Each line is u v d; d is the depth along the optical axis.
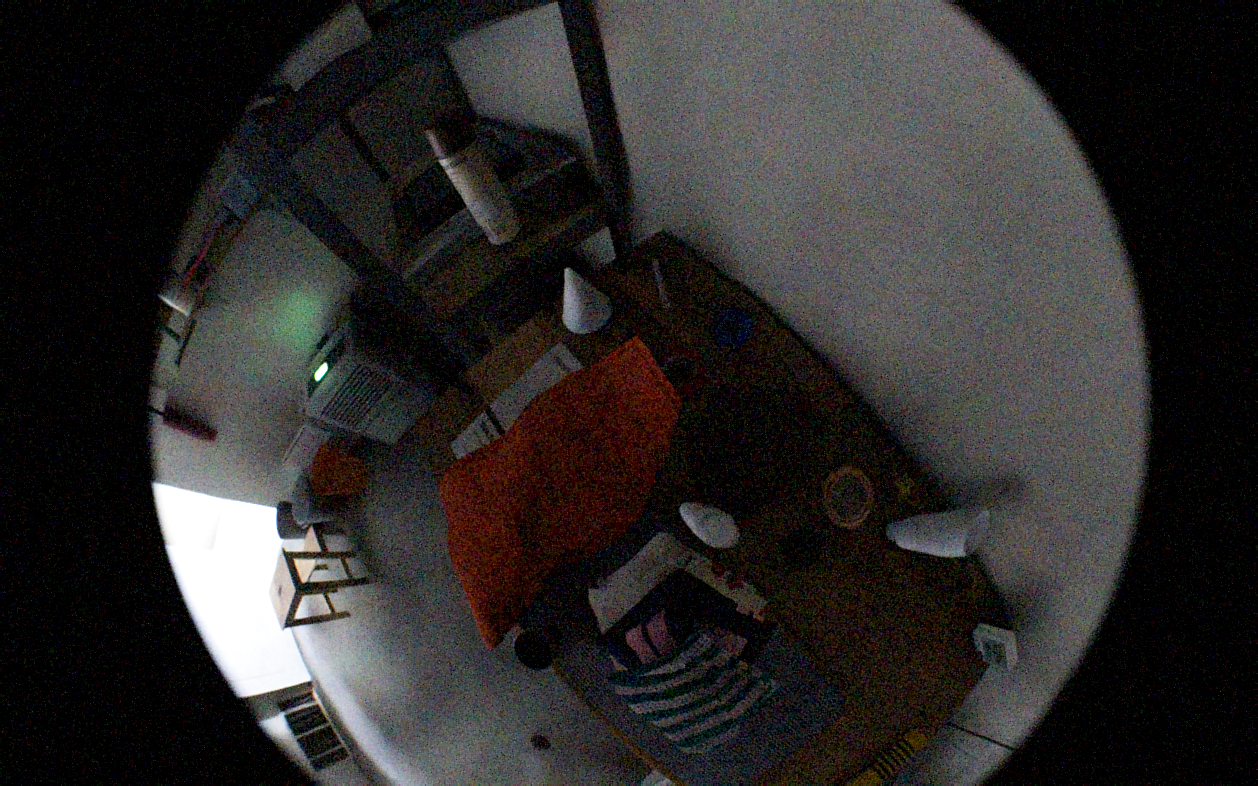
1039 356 0.110
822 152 0.177
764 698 0.229
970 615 0.221
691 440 0.337
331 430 1.167
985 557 0.237
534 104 0.428
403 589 1.080
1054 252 0.068
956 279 0.152
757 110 0.188
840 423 0.333
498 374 0.395
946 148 0.096
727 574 0.281
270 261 0.492
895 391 0.283
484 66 0.407
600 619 0.259
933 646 0.221
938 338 0.197
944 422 0.236
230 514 1.306
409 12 0.096
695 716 0.218
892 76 0.087
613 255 0.726
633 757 0.782
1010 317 0.123
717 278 0.412
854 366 0.322
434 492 1.230
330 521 1.217
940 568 0.256
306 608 1.019
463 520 0.289
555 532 0.274
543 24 0.222
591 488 0.298
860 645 0.244
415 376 1.219
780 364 0.363
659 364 0.356
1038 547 0.147
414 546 1.150
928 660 0.215
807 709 0.222
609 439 0.343
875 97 0.108
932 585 0.251
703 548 0.306
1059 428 0.108
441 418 0.383
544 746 0.825
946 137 0.090
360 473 1.239
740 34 0.130
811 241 0.259
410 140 0.636
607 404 0.358
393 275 0.297
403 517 1.200
